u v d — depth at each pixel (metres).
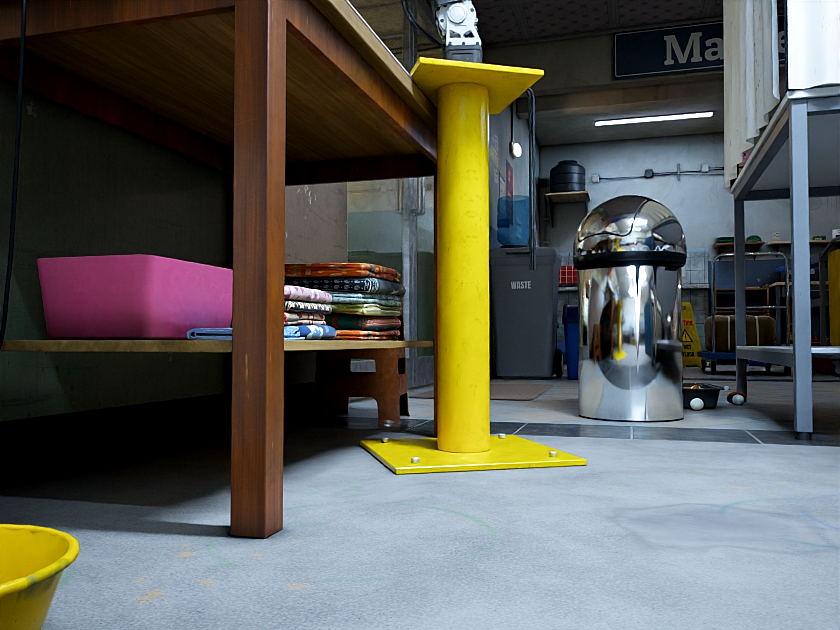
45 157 1.338
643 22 4.972
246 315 0.917
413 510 1.054
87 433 1.435
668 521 0.990
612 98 6.648
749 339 5.582
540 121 7.667
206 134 1.739
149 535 0.918
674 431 1.981
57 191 1.365
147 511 1.047
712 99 6.494
